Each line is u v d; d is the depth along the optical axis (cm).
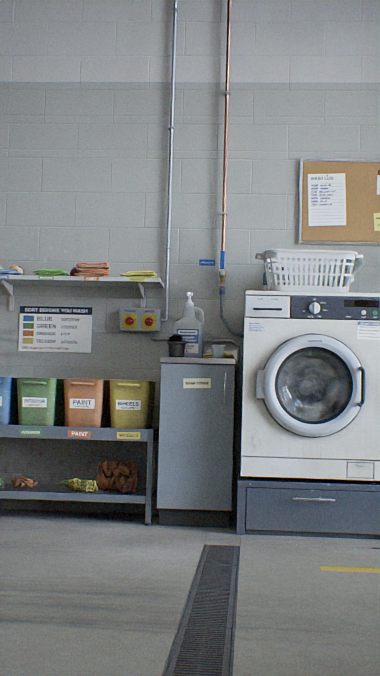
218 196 514.7
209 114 518.8
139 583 309.7
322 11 518.9
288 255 456.2
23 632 239.9
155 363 509.9
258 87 518.0
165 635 241.0
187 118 519.5
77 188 520.8
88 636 237.7
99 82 524.8
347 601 290.1
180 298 511.8
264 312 441.3
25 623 249.7
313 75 516.3
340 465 433.9
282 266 487.7
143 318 504.8
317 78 516.0
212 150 517.1
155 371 509.5
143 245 515.6
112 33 526.6
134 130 521.2
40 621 252.4
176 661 217.4
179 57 522.6
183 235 514.4
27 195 522.6
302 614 270.0
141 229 516.4
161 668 210.8
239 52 520.3
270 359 436.8
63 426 506.0
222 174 515.6
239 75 519.4
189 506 452.7
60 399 486.5
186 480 453.9
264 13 521.1
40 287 517.9
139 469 505.8
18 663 211.5
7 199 523.2
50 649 224.2
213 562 355.9
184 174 517.1
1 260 520.8
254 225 512.0
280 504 433.5
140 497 458.6
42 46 528.9
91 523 459.5
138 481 505.4
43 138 524.6
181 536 423.0
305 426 431.7
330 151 512.3
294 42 518.6
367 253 506.4
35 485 483.4
